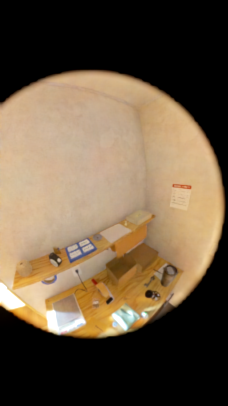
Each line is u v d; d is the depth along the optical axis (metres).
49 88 0.336
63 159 0.475
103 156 0.584
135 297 0.529
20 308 0.943
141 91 0.437
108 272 0.717
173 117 0.451
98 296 0.595
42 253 0.521
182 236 0.646
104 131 0.549
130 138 0.664
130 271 0.646
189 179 0.518
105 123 0.539
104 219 0.696
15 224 0.423
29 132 0.366
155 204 0.840
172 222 0.716
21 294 0.489
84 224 0.621
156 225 0.881
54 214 0.514
